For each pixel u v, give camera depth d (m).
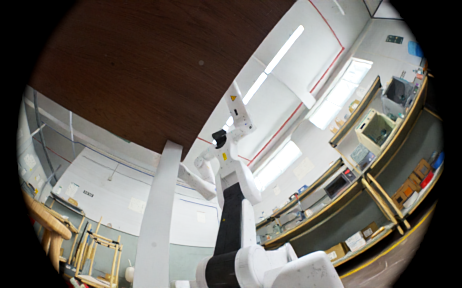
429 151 0.500
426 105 0.532
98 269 0.864
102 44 0.172
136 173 2.726
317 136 2.346
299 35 1.854
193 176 0.796
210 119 2.674
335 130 1.792
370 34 1.426
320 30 1.768
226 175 0.773
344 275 0.576
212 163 3.381
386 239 0.609
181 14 0.188
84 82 0.205
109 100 0.258
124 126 0.310
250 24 0.223
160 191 0.234
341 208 1.427
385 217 0.854
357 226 1.142
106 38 0.168
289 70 2.136
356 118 1.637
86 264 0.633
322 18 1.597
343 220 1.360
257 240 1.888
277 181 2.800
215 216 3.211
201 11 0.192
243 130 0.726
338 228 1.365
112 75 0.225
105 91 0.241
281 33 1.829
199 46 0.240
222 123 2.772
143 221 0.170
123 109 0.283
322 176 1.730
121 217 1.803
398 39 0.803
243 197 0.599
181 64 0.256
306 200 2.046
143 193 2.496
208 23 0.211
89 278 0.478
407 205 0.462
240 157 3.413
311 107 2.668
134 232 1.771
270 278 0.216
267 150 3.427
